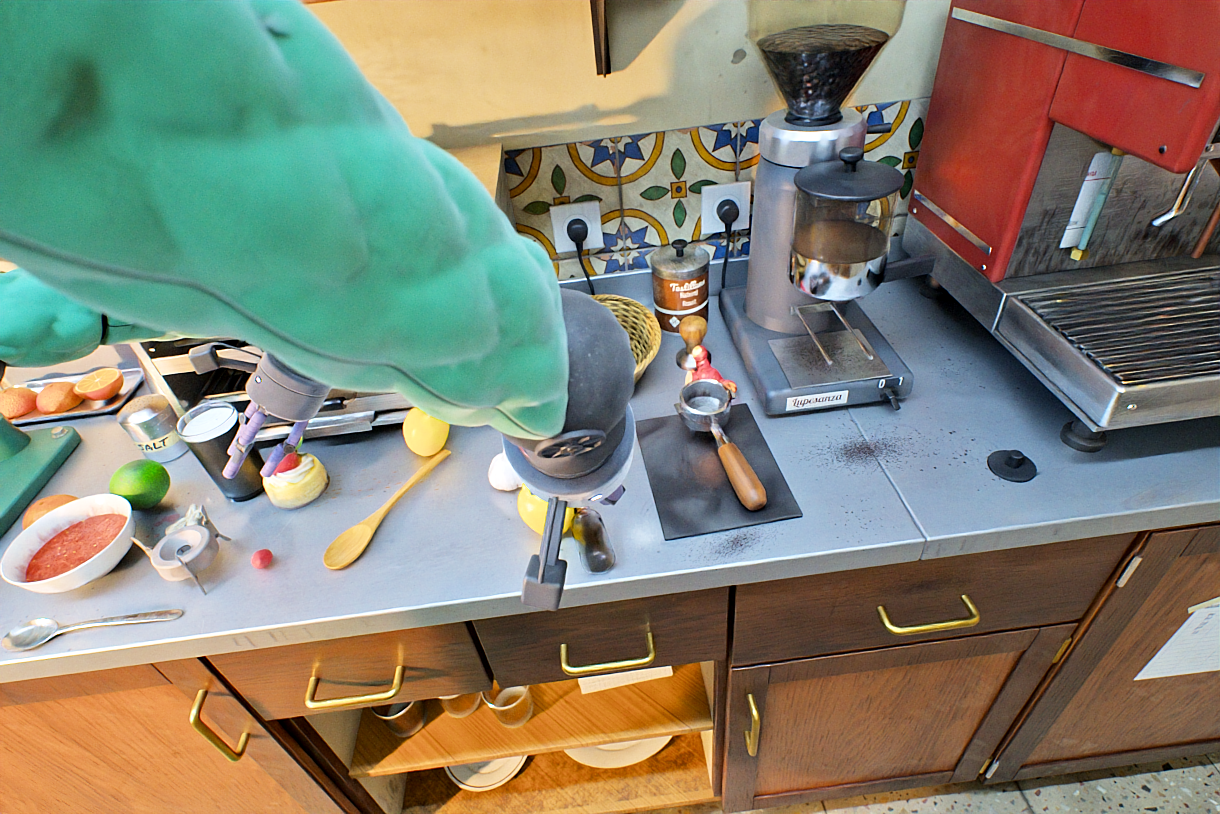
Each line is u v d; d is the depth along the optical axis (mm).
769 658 875
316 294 136
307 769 969
